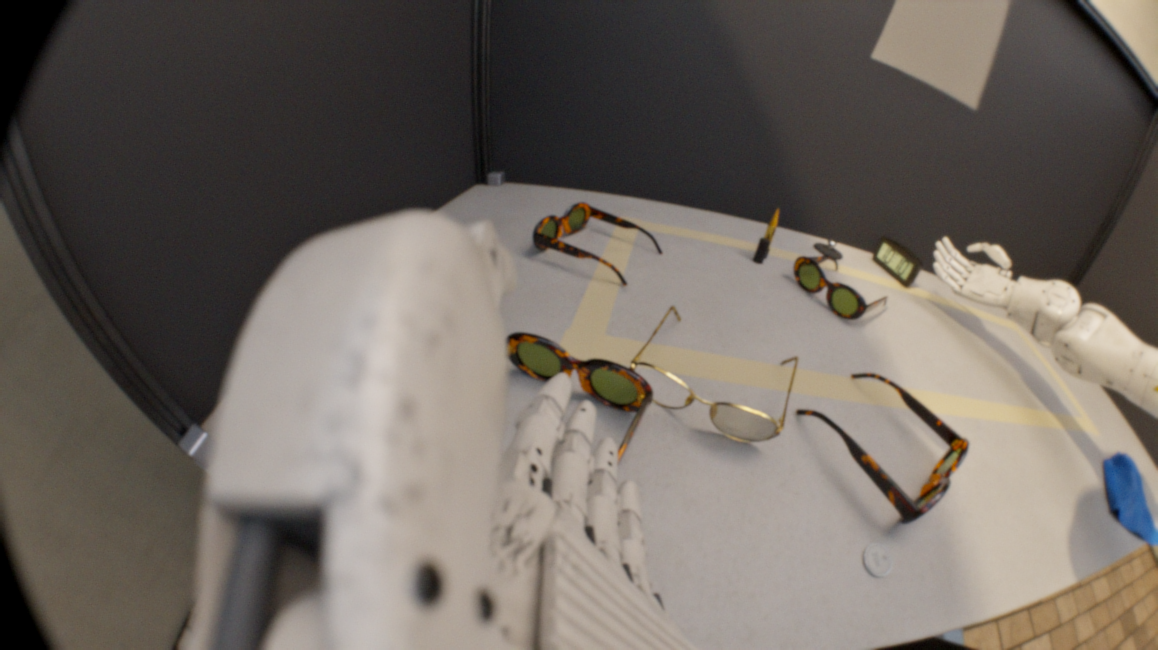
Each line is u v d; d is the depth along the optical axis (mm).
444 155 555
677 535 224
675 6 457
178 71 94
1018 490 253
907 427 320
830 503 249
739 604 188
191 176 147
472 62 524
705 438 290
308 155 278
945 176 553
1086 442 314
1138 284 358
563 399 140
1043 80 334
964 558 202
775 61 497
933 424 289
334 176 328
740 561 212
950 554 207
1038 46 294
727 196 690
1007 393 389
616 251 520
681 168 665
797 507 246
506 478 71
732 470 268
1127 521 182
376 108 356
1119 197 381
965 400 364
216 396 211
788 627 175
